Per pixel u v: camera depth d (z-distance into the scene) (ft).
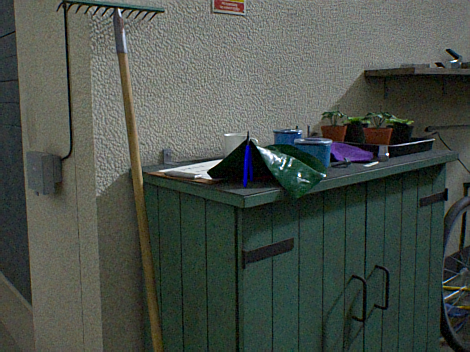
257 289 3.408
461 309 7.385
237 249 3.351
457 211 6.136
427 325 5.101
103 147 4.240
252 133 5.378
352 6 6.362
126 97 3.928
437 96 8.012
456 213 6.114
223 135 5.110
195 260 3.744
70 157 4.651
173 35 4.616
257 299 3.415
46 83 5.034
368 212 4.226
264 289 3.454
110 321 4.415
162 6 4.515
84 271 4.596
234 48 5.116
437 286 5.175
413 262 4.803
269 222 3.434
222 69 5.033
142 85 4.442
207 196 3.442
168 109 4.644
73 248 4.784
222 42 5.006
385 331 4.561
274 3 5.443
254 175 3.860
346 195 4.000
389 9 6.918
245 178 3.372
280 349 3.614
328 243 3.893
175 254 3.976
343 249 4.030
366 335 4.355
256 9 5.275
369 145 4.807
